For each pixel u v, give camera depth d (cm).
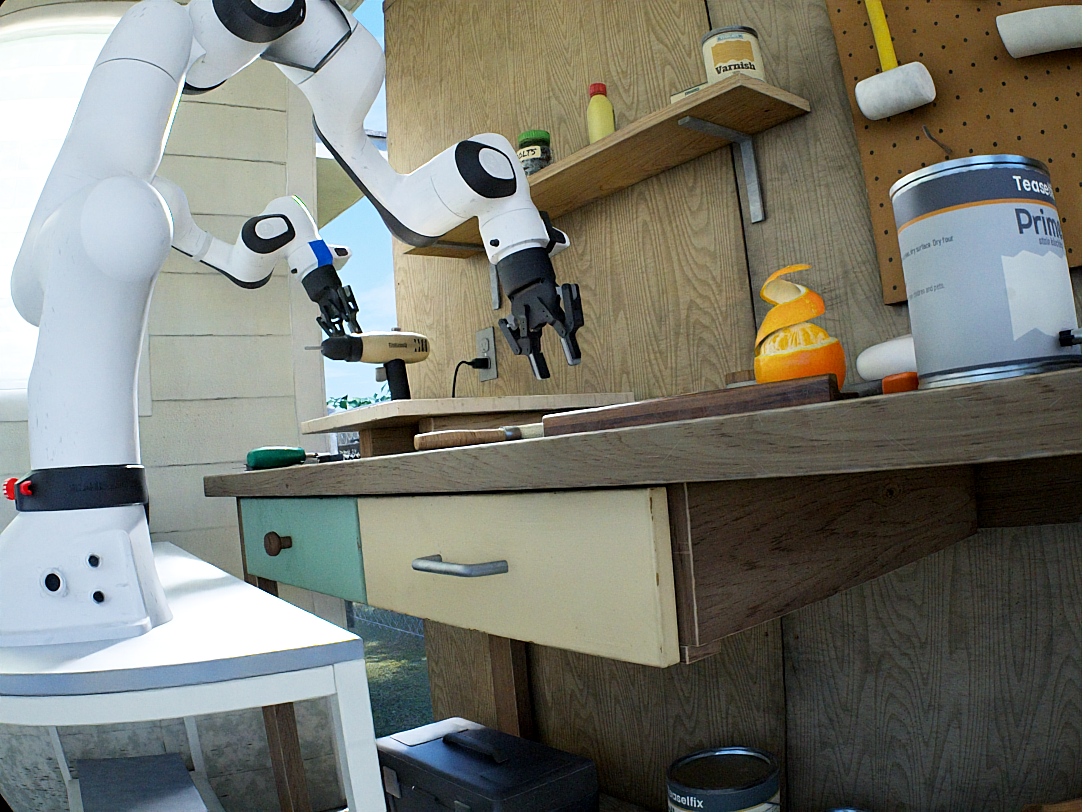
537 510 69.6
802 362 63.7
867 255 109.3
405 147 213.1
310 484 102.8
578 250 158.6
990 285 39.7
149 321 177.7
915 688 103.5
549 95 164.1
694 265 135.3
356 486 91.5
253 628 62.5
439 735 139.7
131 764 134.0
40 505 59.0
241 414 190.5
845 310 112.8
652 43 140.2
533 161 153.9
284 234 159.2
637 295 146.3
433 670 209.8
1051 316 38.8
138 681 48.1
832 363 64.0
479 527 76.8
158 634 60.1
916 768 102.2
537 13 166.4
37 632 54.4
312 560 111.1
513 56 173.7
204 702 50.5
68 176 66.8
